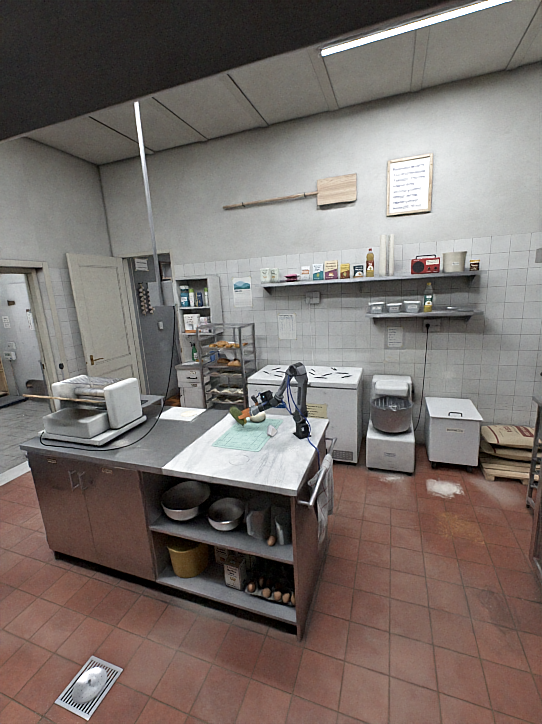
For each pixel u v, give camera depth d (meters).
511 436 2.925
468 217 2.991
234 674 1.524
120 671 1.559
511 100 2.717
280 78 2.644
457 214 3.014
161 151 3.851
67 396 2.208
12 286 5.354
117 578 2.076
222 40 0.341
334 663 1.546
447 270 2.945
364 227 3.300
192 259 4.024
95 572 2.131
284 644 1.640
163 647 1.657
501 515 2.438
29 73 0.429
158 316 5.316
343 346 3.634
